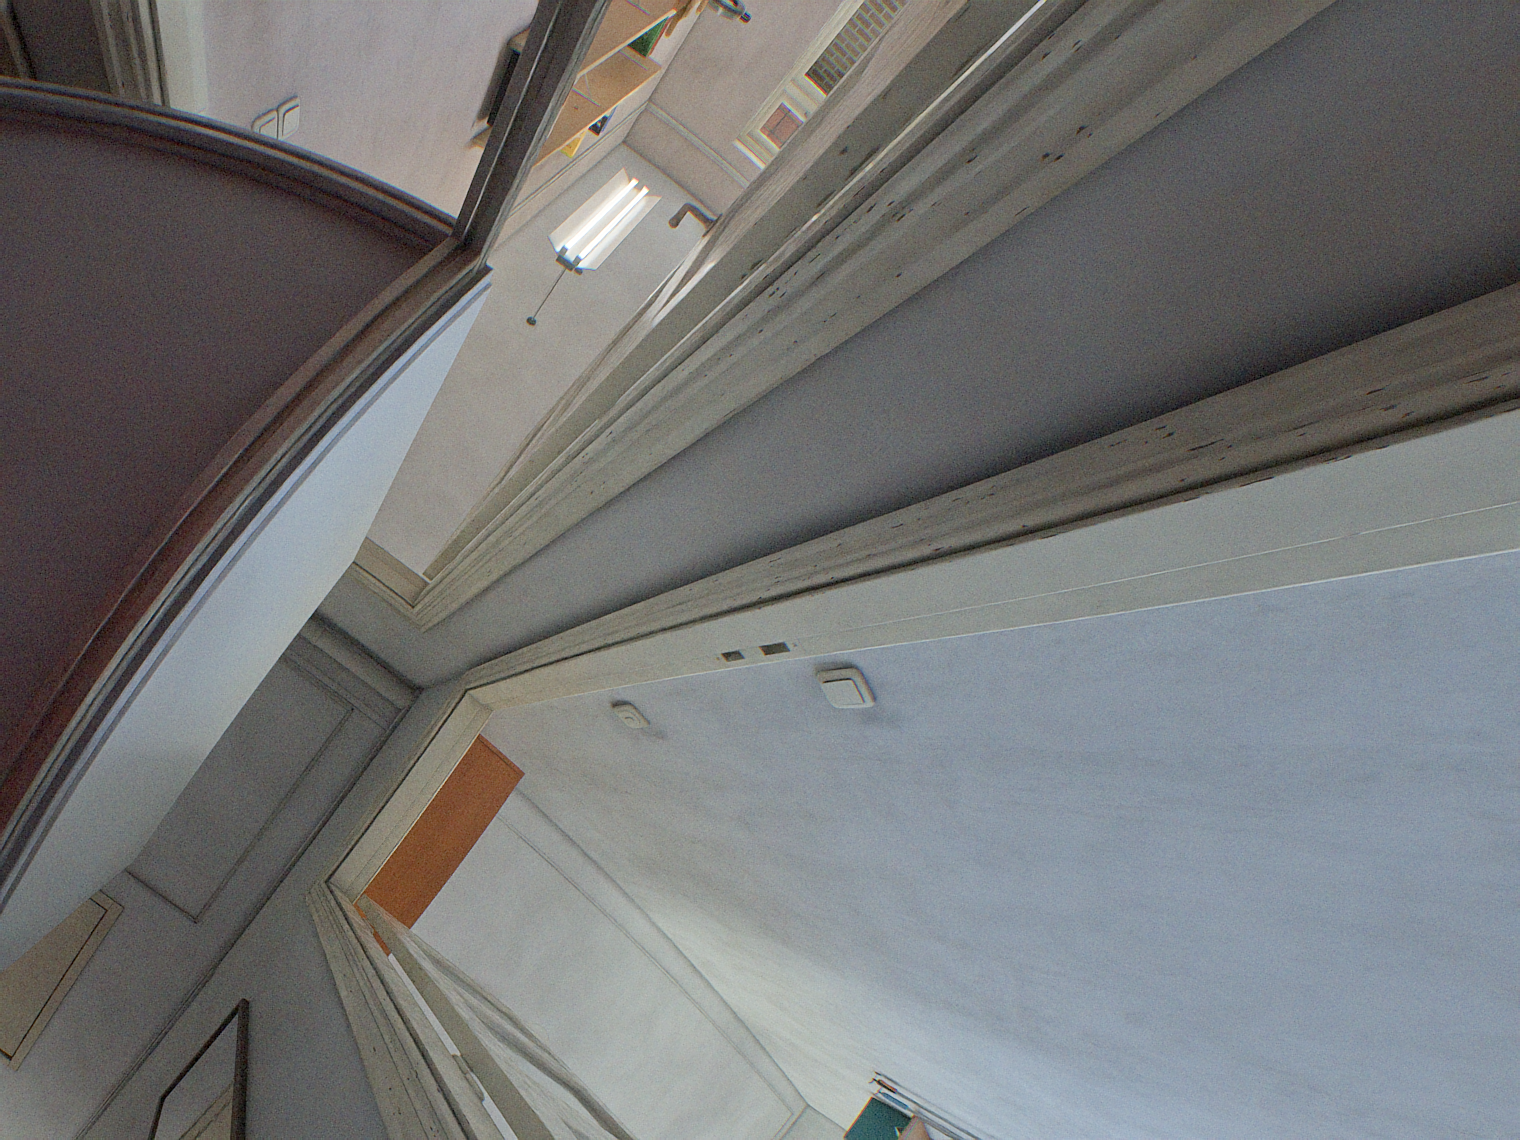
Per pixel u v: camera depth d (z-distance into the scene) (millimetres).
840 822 664
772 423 305
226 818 2322
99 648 355
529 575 944
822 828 728
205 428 354
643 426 437
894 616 283
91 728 393
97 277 321
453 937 2413
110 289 325
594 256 1267
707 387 326
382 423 444
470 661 1549
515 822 2327
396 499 2091
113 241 312
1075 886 236
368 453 496
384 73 435
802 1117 2693
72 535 368
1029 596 147
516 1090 575
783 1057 2334
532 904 2390
